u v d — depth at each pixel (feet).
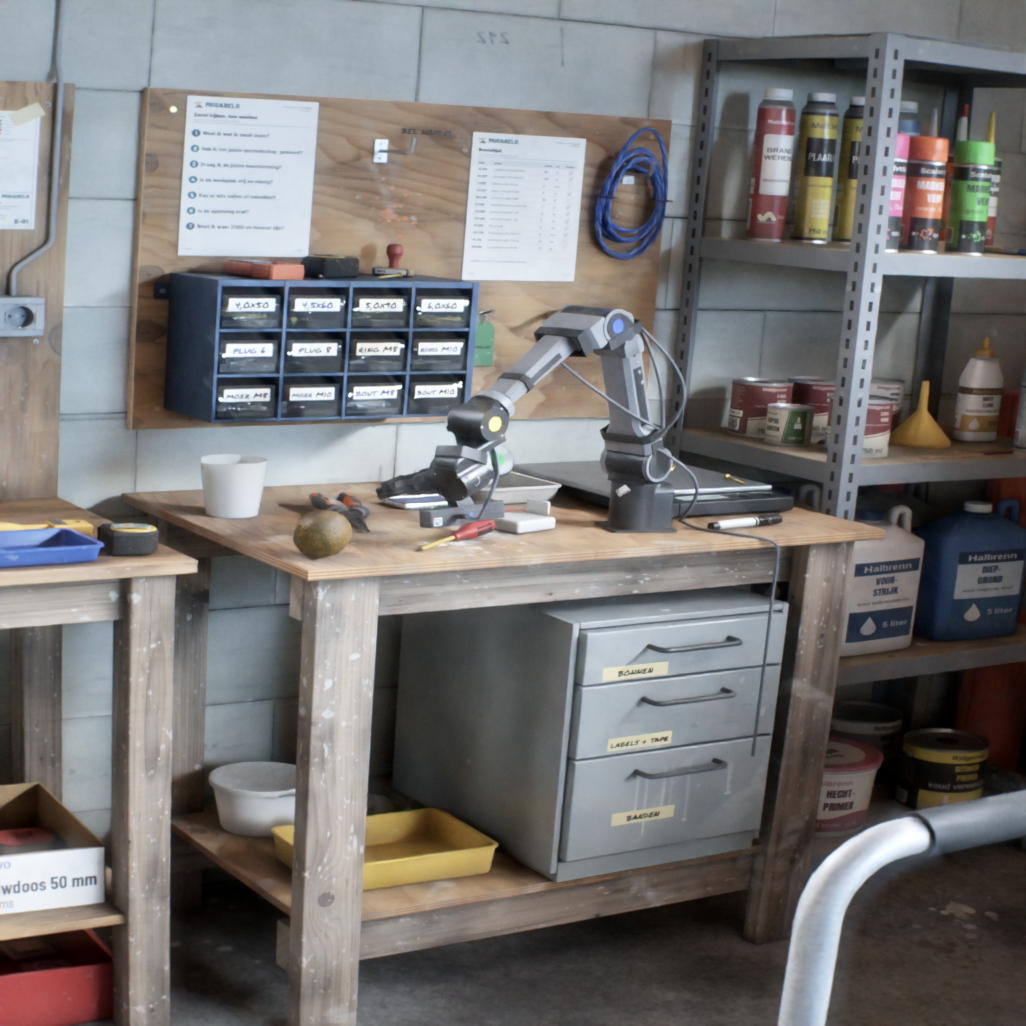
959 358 12.576
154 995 8.681
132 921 8.527
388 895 9.129
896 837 3.384
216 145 9.497
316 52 9.714
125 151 9.329
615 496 9.360
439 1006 9.248
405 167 10.082
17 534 8.195
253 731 10.529
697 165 11.046
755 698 9.705
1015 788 12.177
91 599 8.124
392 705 10.960
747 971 9.857
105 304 9.481
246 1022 8.930
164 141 9.357
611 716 9.250
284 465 10.227
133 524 8.305
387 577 8.579
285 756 10.676
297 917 8.688
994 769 12.322
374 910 8.927
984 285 12.538
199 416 9.368
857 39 9.895
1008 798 3.553
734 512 9.935
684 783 9.603
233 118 9.506
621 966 9.858
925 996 9.598
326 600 8.299
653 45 10.751
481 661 9.741
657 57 10.785
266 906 10.431
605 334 8.756
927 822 3.425
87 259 9.371
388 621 10.804
